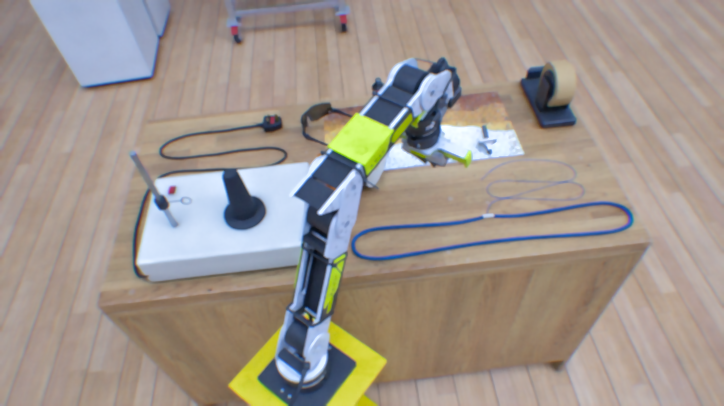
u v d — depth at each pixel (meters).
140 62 2.709
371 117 0.736
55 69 2.936
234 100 2.652
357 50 2.894
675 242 1.935
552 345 1.451
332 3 2.896
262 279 1.036
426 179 1.193
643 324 1.726
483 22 3.017
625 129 2.355
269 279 1.035
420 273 1.049
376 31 3.014
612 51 2.761
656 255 1.902
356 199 0.717
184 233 1.017
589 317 1.322
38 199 2.261
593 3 3.095
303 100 2.621
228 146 1.304
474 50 2.833
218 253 0.982
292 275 1.039
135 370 1.715
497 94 1.382
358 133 0.719
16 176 2.366
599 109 2.456
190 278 1.047
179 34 3.112
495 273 1.083
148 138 1.341
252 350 1.260
